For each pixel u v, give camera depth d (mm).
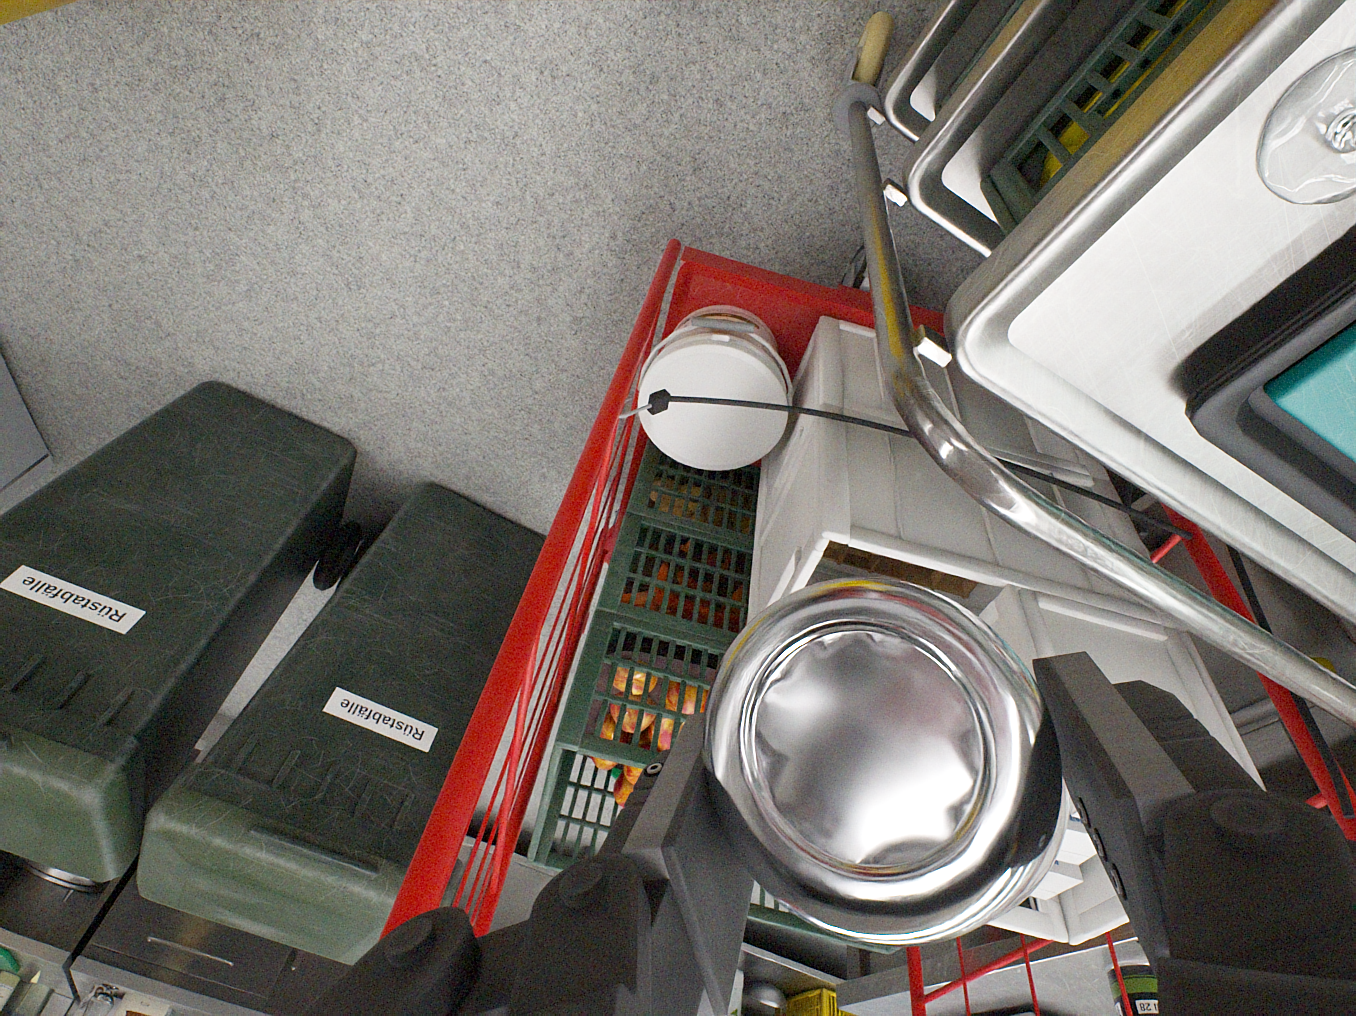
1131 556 413
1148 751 73
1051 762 82
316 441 1648
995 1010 1219
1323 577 514
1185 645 731
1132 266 400
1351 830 568
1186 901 53
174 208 1387
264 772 1147
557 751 848
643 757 847
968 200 676
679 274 1097
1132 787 69
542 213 1286
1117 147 365
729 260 1089
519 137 1206
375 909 1124
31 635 1111
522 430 1630
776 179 1191
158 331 1592
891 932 81
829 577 1090
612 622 980
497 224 1312
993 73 598
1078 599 740
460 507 1743
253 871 1079
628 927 68
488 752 445
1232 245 385
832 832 87
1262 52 319
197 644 1224
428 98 1186
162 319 1568
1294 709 647
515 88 1157
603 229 1289
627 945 66
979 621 91
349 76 1182
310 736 1219
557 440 1635
